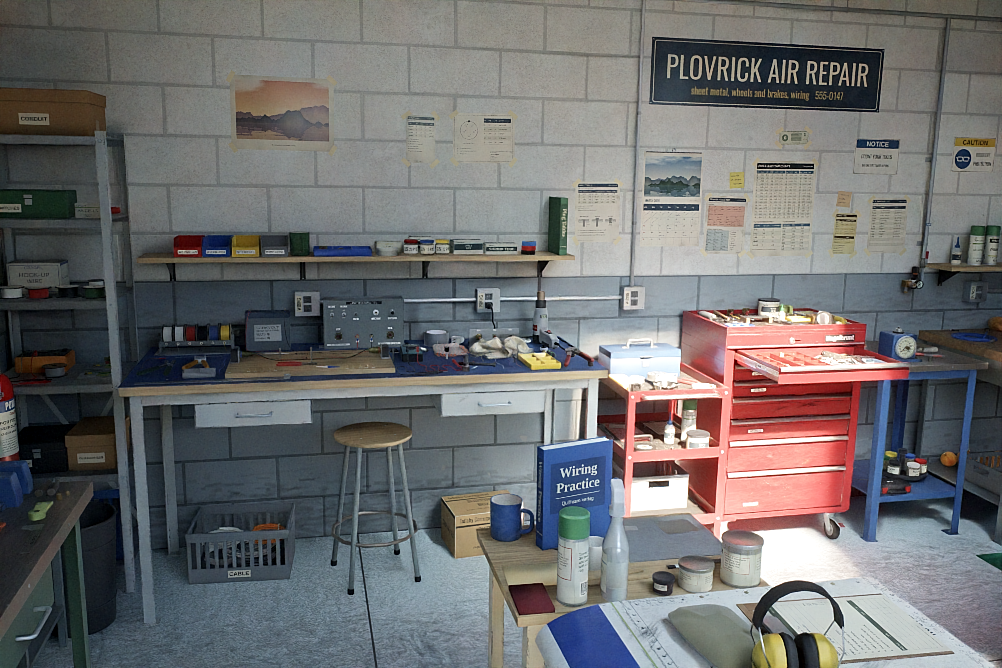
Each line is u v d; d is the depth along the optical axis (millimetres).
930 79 4328
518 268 4031
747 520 4337
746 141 4170
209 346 3754
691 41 4014
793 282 4364
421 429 4069
